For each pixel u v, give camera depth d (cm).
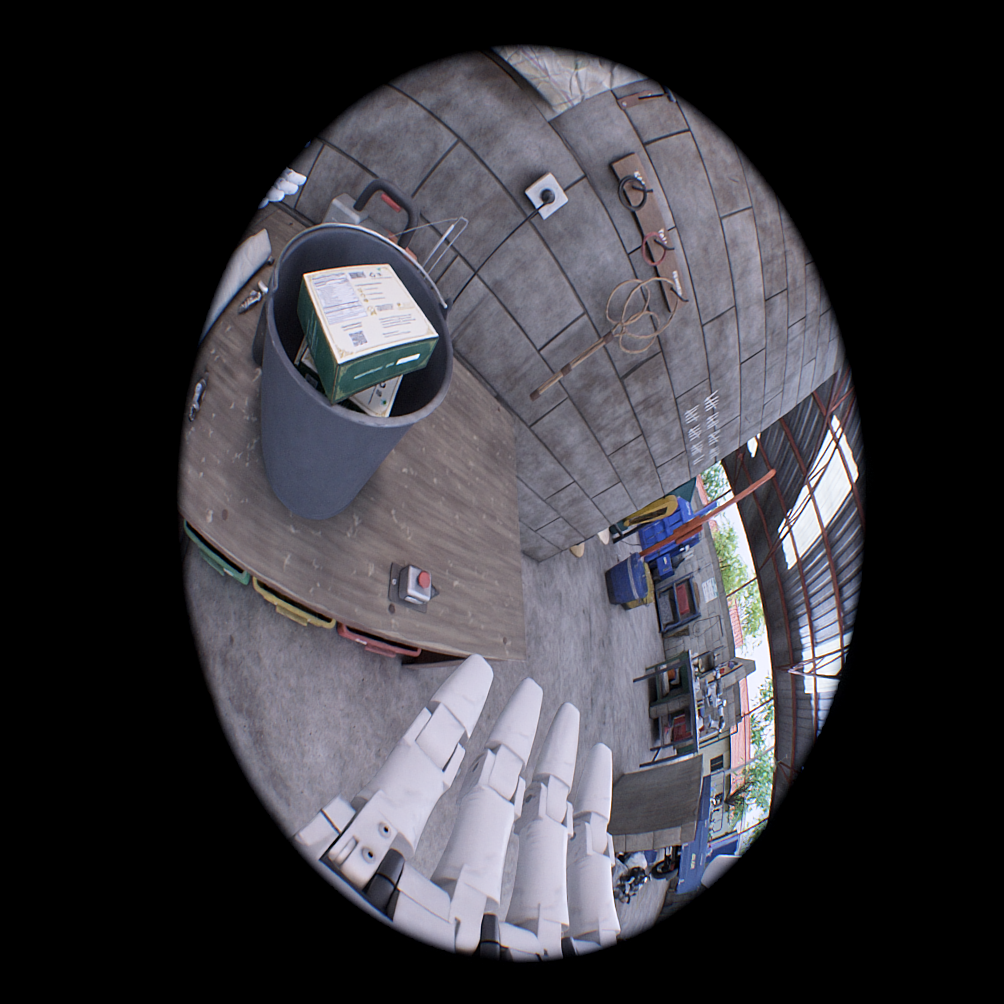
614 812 142.2
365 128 24.3
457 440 74.2
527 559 202.0
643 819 114.3
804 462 232.1
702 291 66.5
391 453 53.7
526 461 129.6
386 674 90.1
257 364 26.9
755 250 45.6
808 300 44.7
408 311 24.0
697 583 585.0
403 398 41.4
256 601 51.8
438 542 58.0
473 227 56.7
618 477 143.6
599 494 153.8
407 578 44.1
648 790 158.2
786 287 48.6
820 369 68.4
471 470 75.5
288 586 27.8
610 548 393.9
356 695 75.7
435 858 63.9
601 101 27.1
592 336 85.1
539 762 7.3
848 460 107.0
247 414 24.8
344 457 25.0
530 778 128.0
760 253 45.4
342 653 77.4
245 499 23.3
